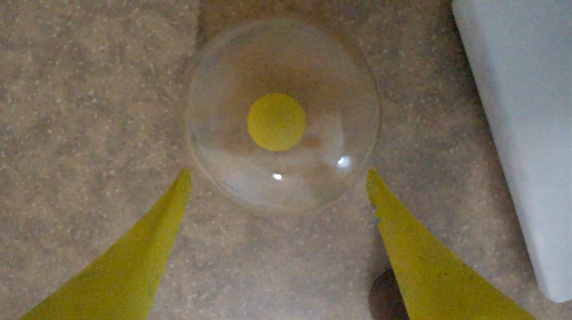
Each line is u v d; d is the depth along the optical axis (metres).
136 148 0.282
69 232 0.293
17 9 0.268
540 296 0.294
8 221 0.293
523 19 0.235
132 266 0.103
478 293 0.093
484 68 0.243
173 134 0.280
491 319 0.086
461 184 0.282
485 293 0.093
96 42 0.271
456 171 0.281
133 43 0.271
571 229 0.255
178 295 0.299
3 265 0.298
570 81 0.240
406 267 0.111
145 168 0.284
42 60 0.274
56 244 0.295
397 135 0.277
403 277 0.113
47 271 0.298
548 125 0.245
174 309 0.301
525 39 0.237
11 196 0.290
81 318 0.085
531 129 0.245
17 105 0.279
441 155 0.279
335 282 0.295
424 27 0.266
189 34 0.269
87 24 0.269
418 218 0.287
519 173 0.252
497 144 0.262
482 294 0.093
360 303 0.298
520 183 0.254
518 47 0.238
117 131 0.281
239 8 0.266
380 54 0.269
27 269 0.299
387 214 0.132
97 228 0.292
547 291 0.269
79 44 0.272
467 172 0.281
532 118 0.244
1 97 0.278
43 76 0.275
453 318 0.088
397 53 0.269
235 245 0.292
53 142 0.283
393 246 0.124
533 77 0.240
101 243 0.294
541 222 0.255
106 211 0.290
